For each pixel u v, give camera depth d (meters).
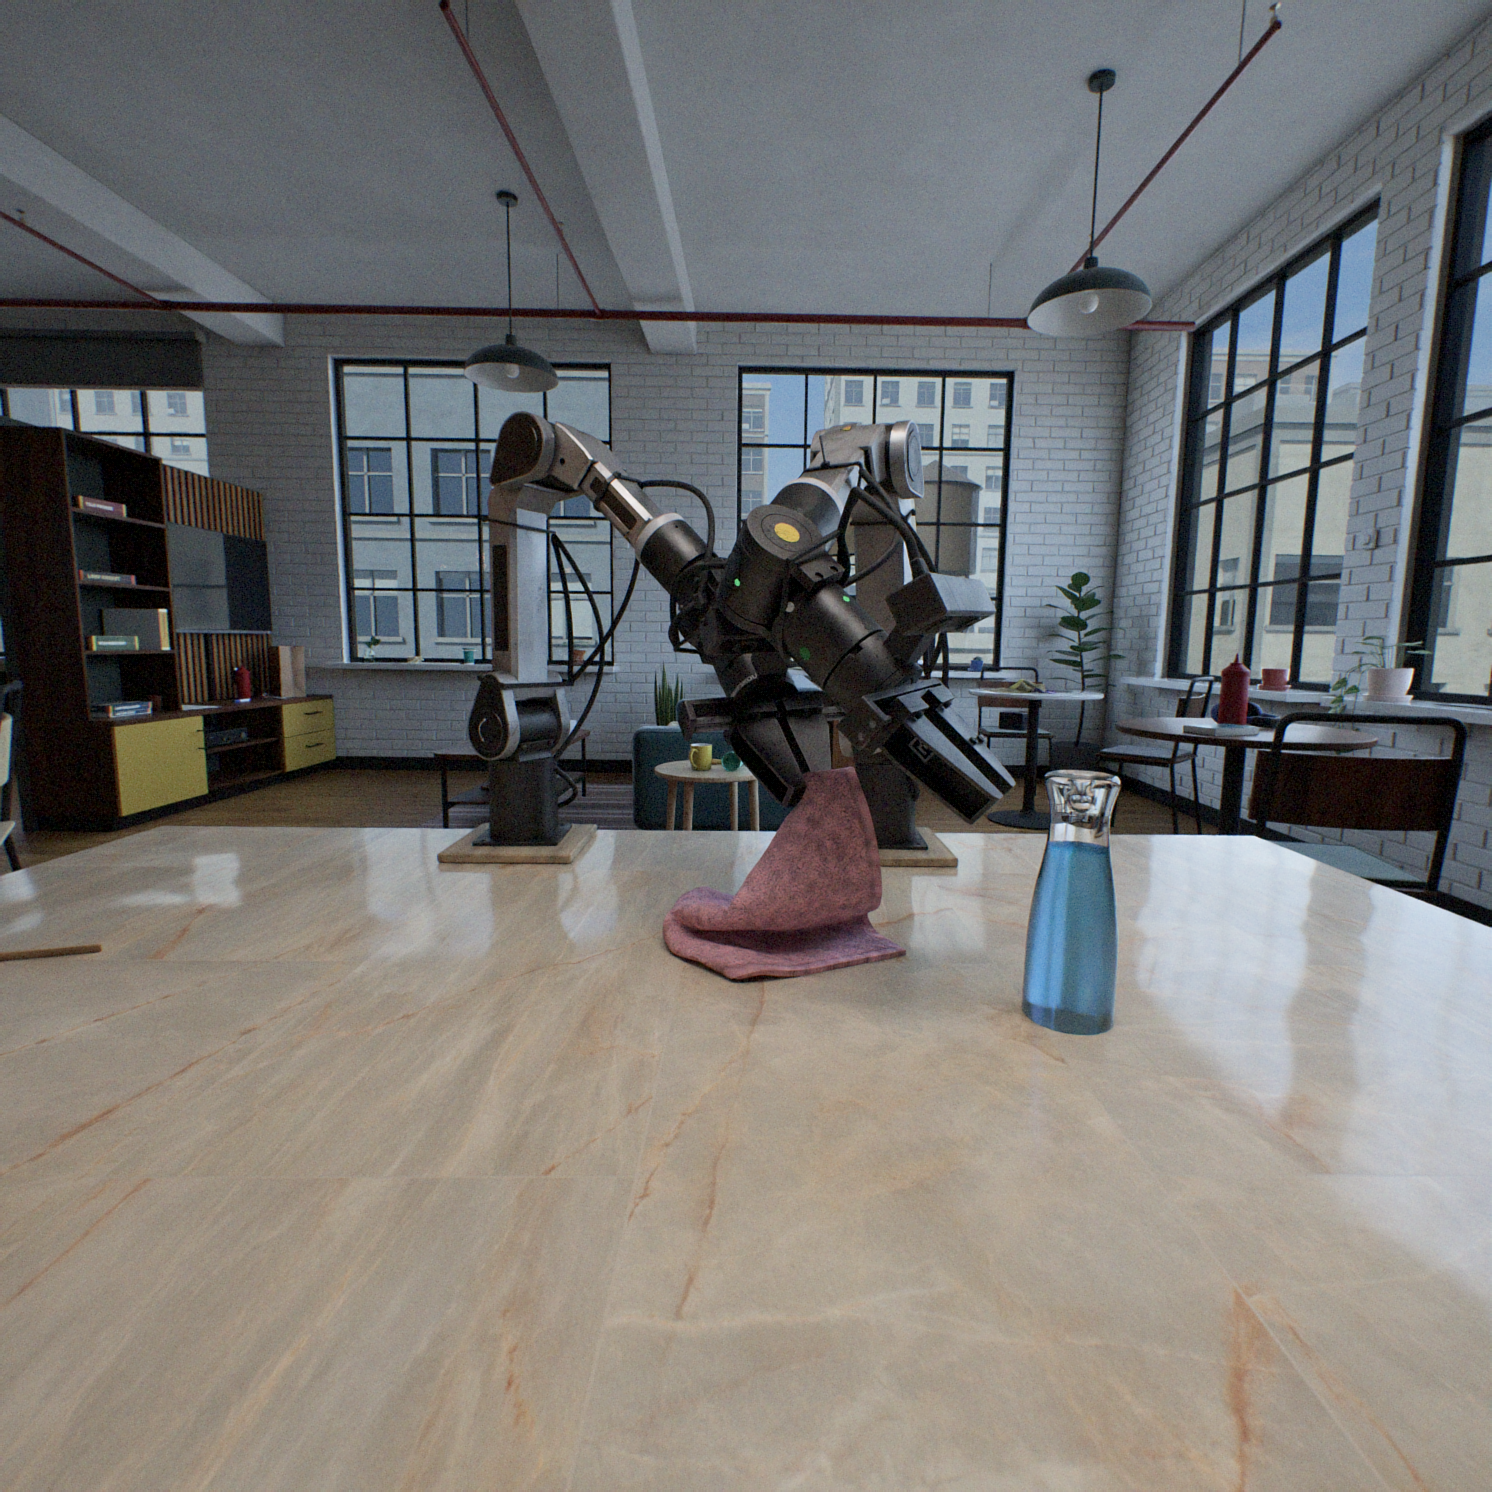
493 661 0.824
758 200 4.043
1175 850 0.894
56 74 3.206
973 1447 0.225
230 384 5.529
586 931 0.619
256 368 5.525
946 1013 0.490
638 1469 0.218
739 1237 0.303
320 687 5.801
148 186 4.000
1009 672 5.674
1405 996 0.525
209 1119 0.372
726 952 0.549
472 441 5.679
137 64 3.142
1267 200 3.974
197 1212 0.312
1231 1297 0.279
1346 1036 0.469
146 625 4.265
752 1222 0.311
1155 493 5.167
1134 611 5.439
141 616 4.258
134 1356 0.250
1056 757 5.521
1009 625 5.793
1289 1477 0.219
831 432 0.701
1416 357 3.101
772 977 0.539
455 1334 0.259
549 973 0.540
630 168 3.350
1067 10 2.806
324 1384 0.241
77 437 3.779
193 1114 0.376
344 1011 0.481
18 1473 0.215
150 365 5.483
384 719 5.843
